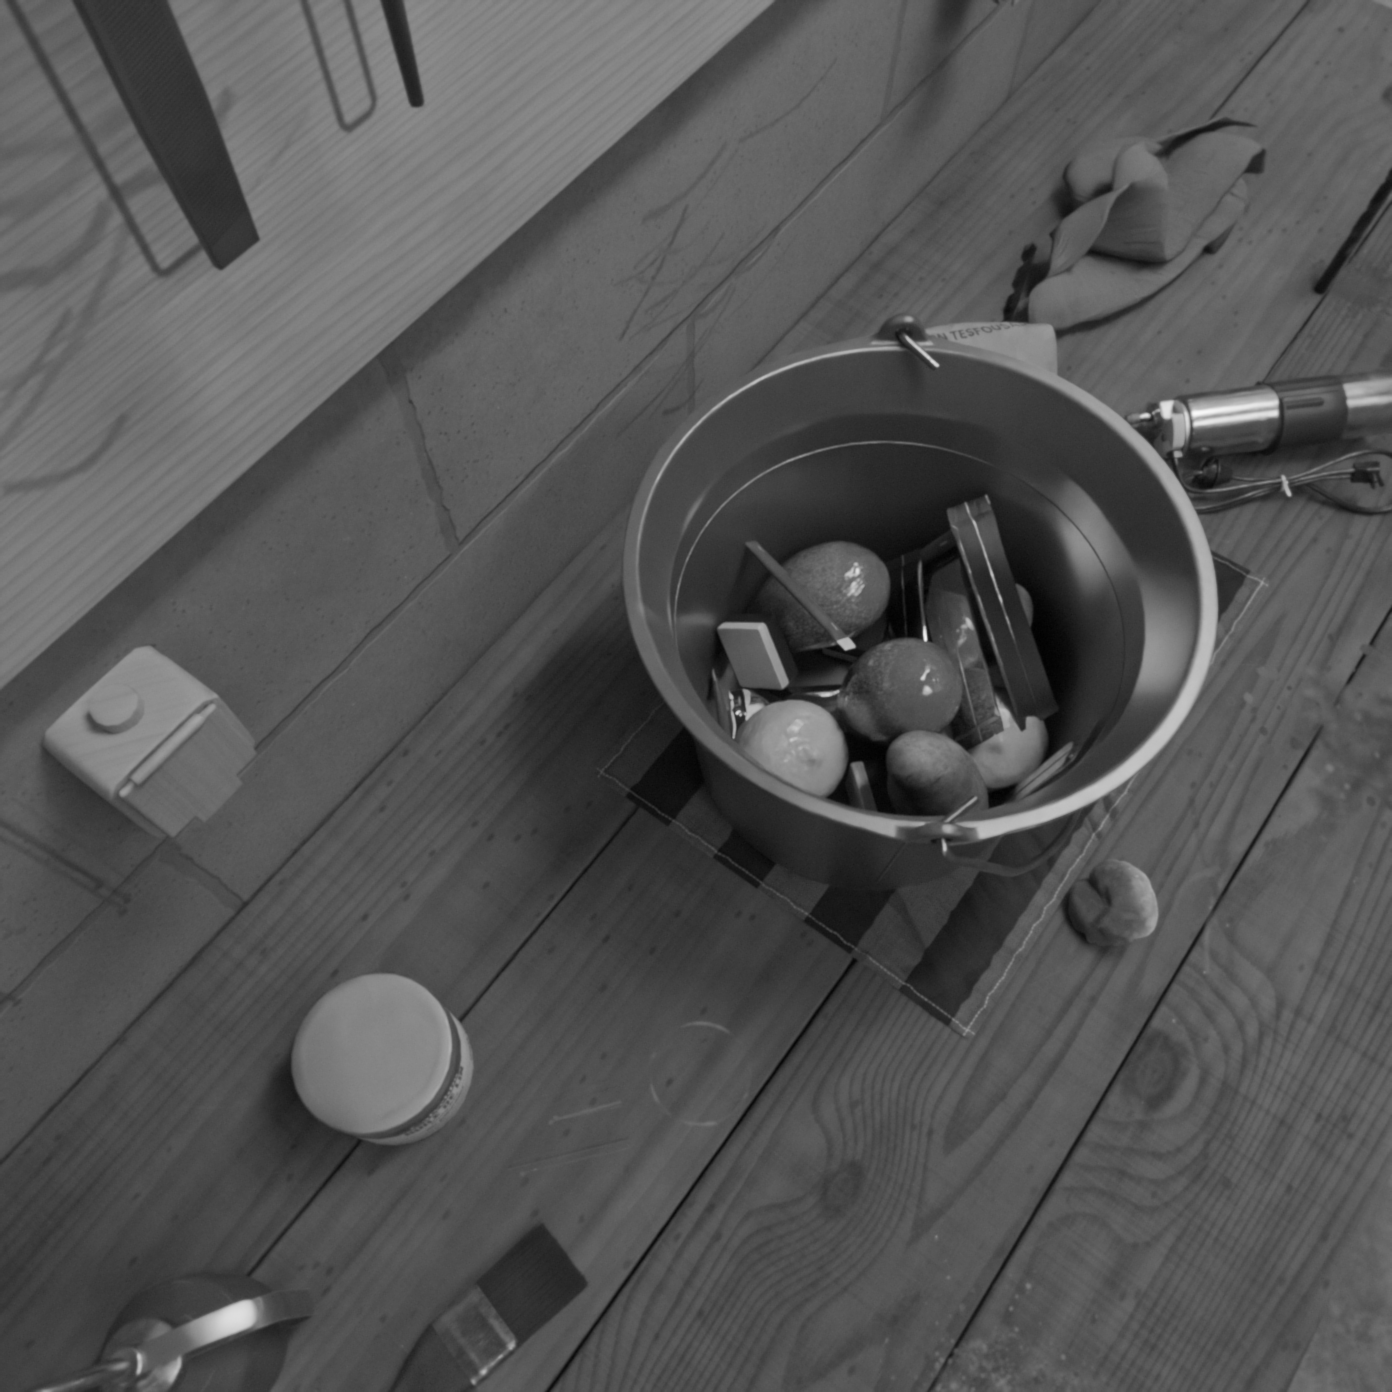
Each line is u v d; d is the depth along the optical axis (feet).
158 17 1.097
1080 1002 2.522
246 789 2.379
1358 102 3.694
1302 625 2.909
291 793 2.536
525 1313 2.232
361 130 1.547
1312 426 2.984
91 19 1.048
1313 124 3.652
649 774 2.737
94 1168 2.379
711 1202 2.355
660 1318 2.268
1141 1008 2.517
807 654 2.854
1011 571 2.631
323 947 2.569
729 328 3.020
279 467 1.909
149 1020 2.502
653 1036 2.490
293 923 2.591
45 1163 2.383
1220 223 3.362
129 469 1.551
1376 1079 2.456
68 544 1.538
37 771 1.848
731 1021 2.503
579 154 1.960
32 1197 2.356
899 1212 2.347
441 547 2.467
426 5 1.517
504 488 2.542
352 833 2.678
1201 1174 2.378
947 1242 2.325
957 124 3.523
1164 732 1.962
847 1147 2.398
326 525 2.099
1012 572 2.631
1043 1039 2.489
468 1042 2.450
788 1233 2.331
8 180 1.203
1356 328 3.309
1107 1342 2.252
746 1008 2.514
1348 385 2.980
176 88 1.152
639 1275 2.299
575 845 2.667
